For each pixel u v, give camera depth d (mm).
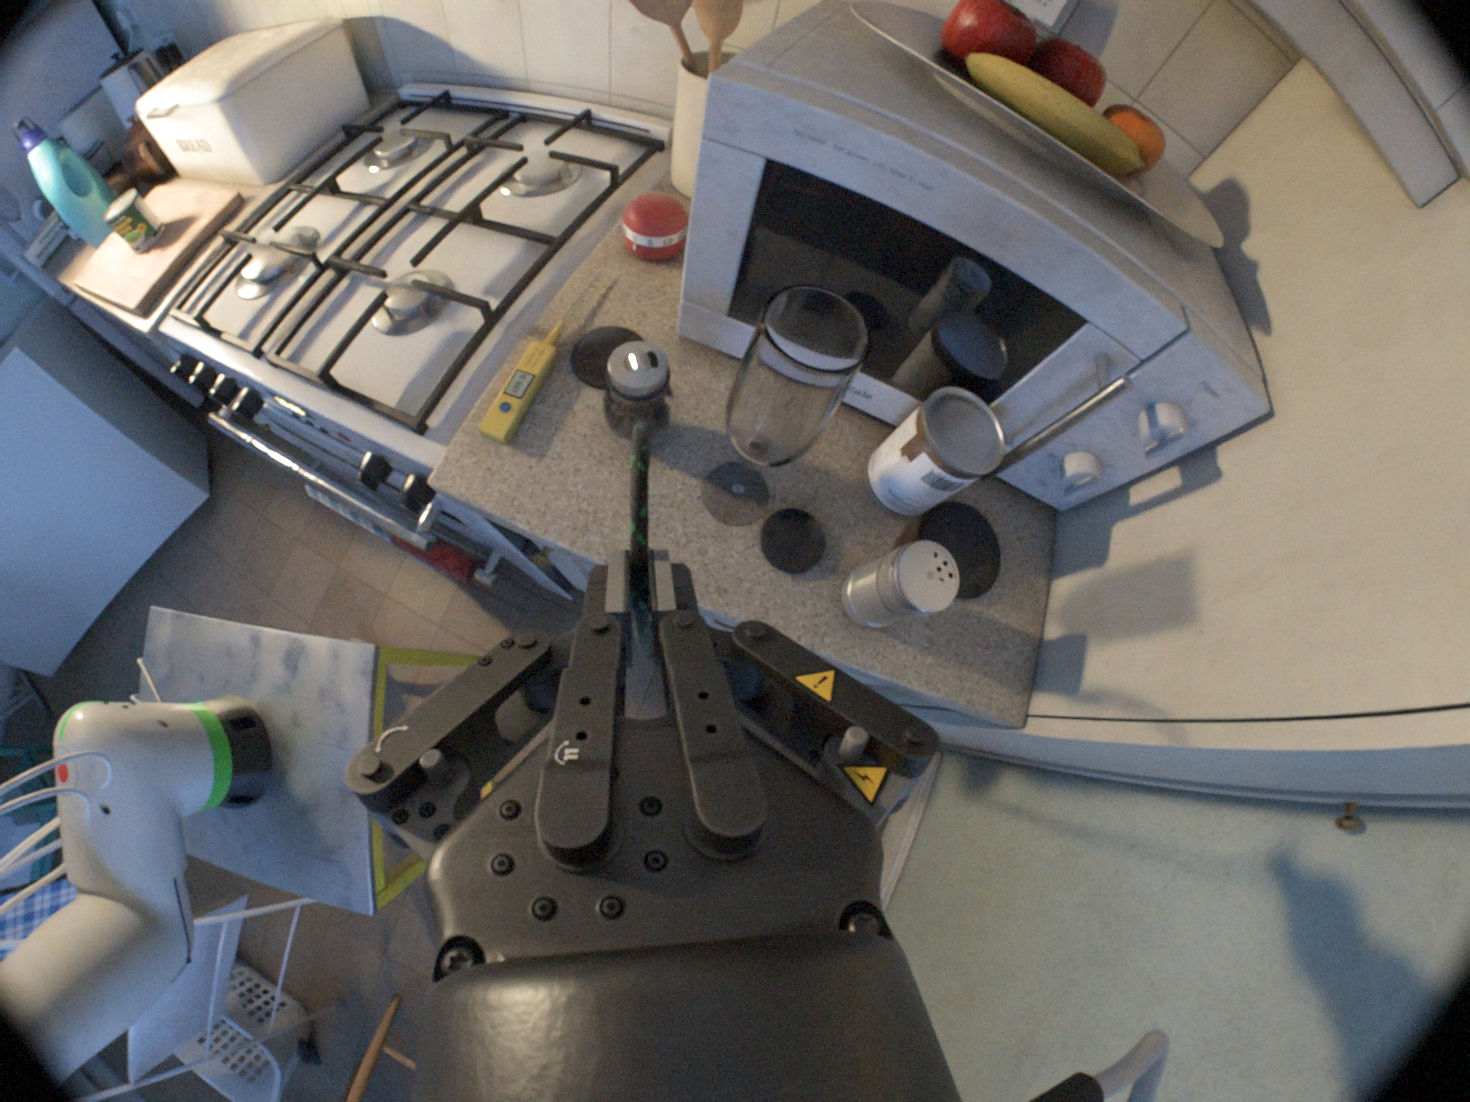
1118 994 362
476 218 445
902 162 208
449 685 94
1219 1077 164
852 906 63
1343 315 151
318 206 450
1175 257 234
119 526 800
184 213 384
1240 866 320
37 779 491
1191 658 237
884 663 376
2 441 393
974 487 443
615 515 379
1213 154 274
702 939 55
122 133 383
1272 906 250
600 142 544
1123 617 316
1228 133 247
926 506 387
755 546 389
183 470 943
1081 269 214
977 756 983
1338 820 207
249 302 392
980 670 387
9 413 391
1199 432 262
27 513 514
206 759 313
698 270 340
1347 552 141
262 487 1148
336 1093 595
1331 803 245
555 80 506
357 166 482
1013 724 378
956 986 633
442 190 480
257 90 323
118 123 359
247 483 1140
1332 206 147
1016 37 197
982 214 216
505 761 102
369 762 71
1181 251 243
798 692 106
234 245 402
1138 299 209
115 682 836
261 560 1087
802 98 197
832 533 403
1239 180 242
